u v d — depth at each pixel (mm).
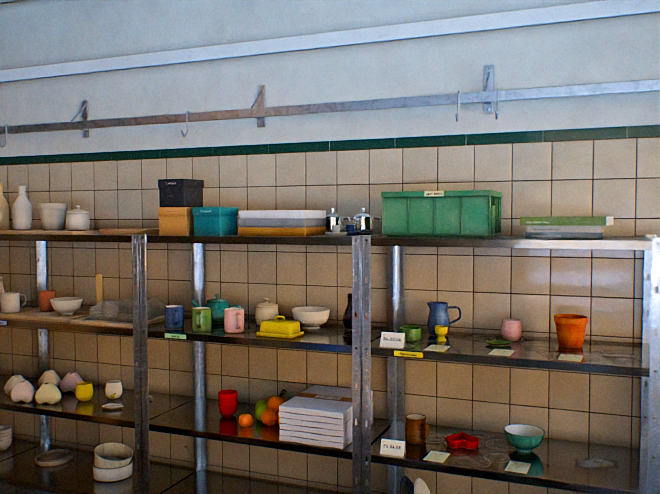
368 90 2920
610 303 2589
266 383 3179
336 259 3014
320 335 2731
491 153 2733
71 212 3145
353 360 2510
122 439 3523
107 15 3431
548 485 2268
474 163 2763
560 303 2658
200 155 3256
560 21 2587
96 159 3497
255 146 3139
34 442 3723
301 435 2626
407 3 2836
